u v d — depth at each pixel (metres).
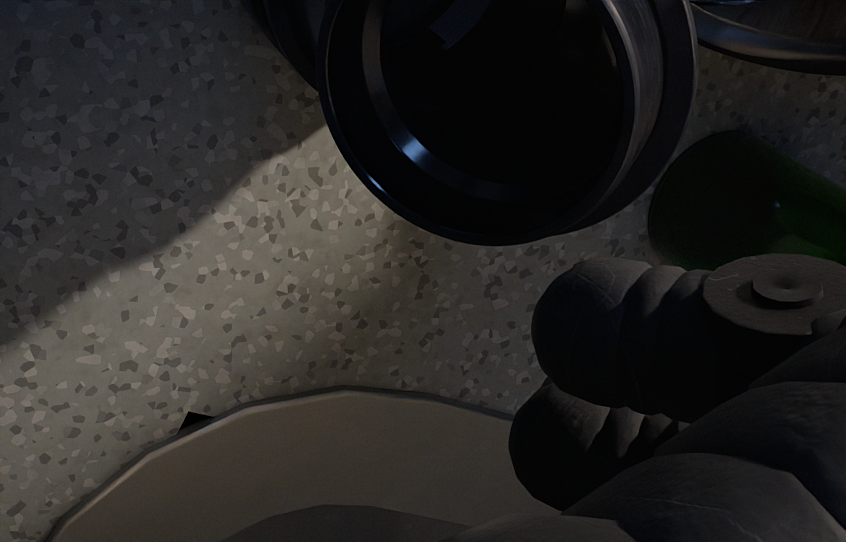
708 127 0.289
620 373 0.089
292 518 0.538
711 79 0.282
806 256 0.090
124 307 0.252
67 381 0.255
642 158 0.167
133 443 0.269
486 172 0.182
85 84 0.226
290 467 0.286
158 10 0.225
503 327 0.295
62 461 0.264
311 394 0.280
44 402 0.256
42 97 0.224
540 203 0.172
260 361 0.272
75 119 0.229
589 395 0.092
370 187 0.172
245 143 0.245
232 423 0.273
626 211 0.292
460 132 0.193
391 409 0.289
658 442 0.099
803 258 0.090
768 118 0.295
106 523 0.273
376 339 0.281
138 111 0.233
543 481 0.102
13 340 0.246
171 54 0.230
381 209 0.265
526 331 0.298
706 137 0.290
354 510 0.550
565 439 0.101
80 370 0.255
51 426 0.259
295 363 0.276
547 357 0.093
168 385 0.266
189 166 0.242
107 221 0.241
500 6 0.222
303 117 0.247
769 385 0.050
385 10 0.171
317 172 0.254
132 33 0.225
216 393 0.271
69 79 0.225
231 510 0.285
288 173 0.252
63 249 0.241
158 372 0.263
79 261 0.243
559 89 0.198
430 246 0.275
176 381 0.266
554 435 0.101
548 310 0.092
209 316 0.261
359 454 0.292
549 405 0.103
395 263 0.273
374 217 0.265
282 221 0.257
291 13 0.204
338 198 0.259
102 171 0.236
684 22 0.156
